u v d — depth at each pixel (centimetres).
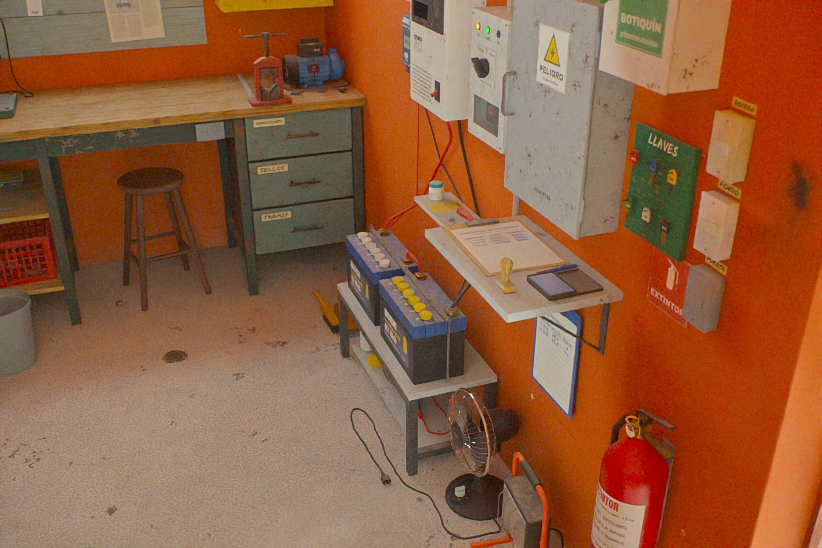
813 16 129.2
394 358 274.8
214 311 368.7
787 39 134.9
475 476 256.6
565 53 178.7
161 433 290.5
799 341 143.2
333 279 396.7
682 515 184.3
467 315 286.9
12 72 353.0
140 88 370.2
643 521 181.5
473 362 272.6
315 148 362.2
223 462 276.7
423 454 268.5
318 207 374.6
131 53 376.5
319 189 371.1
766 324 150.1
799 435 154.1
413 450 266.3
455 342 258.8
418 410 284.8
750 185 148.3
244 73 395.5
